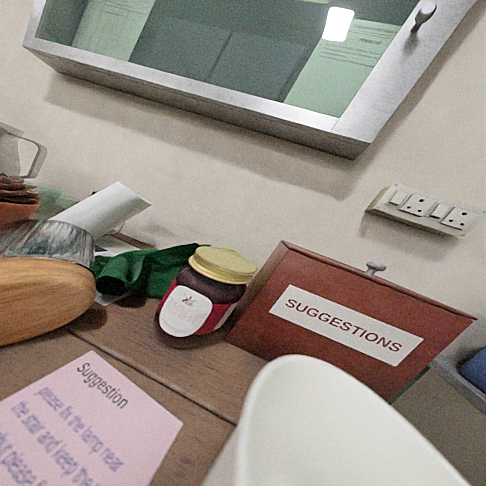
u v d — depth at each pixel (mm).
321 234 348
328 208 341
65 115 435
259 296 174
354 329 163
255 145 356
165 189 403
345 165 329
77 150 438
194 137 378
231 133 363
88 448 83
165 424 102
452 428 337
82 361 118
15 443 77
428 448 60
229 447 55
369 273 171
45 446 79
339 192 335
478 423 328
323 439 78
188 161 386
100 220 268
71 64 364
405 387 309
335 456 74
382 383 166
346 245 342
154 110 390
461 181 298
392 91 252
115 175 424
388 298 156
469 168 294
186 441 99
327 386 82
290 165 347
